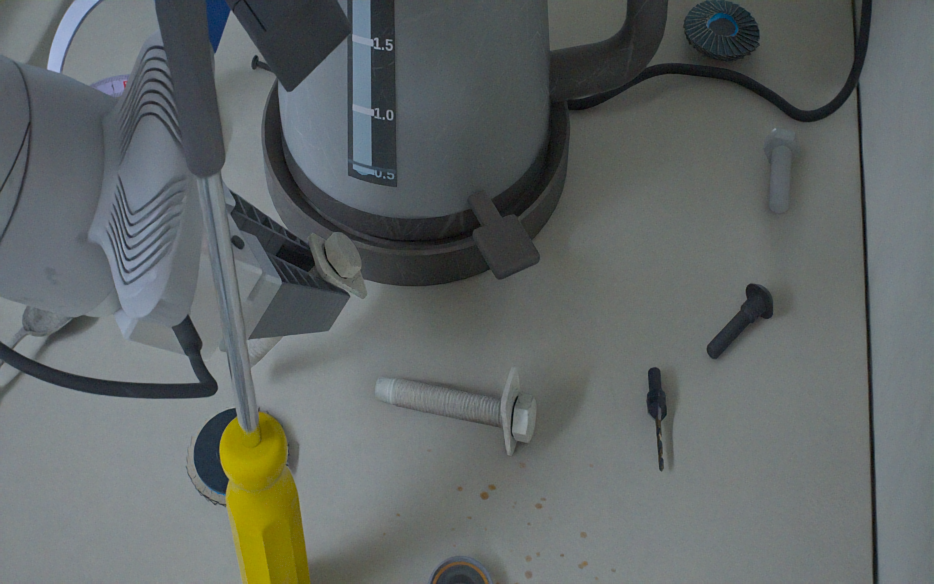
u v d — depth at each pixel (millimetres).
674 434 589
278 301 520
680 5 785
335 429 590
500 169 627
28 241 416
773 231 668
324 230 636
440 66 575
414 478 574
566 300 638
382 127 594
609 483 573
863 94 731
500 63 591
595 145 707
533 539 555
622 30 637
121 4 785
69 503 564
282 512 470
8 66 417
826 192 686
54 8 783
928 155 553
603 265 653
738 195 684
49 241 421
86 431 588
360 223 636
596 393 603
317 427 591
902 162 605
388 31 563
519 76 607
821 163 700
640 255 657
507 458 581
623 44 636
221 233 381
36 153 411
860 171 713
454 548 552
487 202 622
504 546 553
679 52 757
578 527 559
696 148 706
